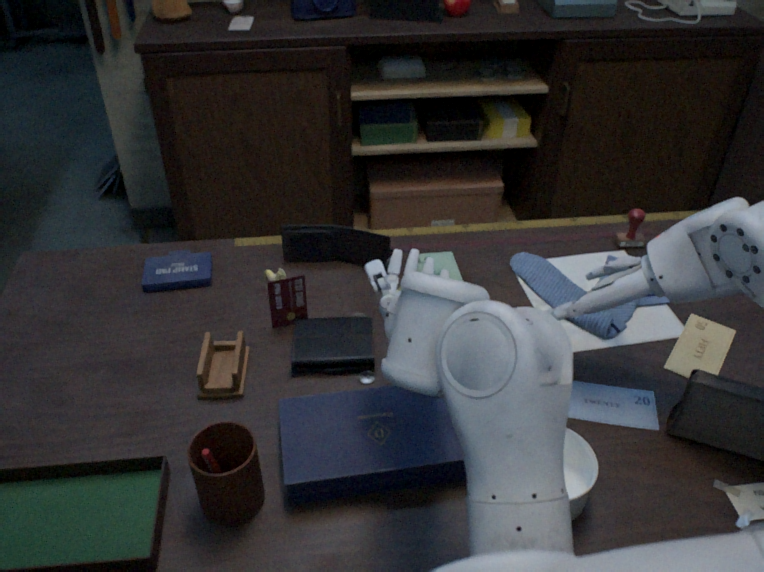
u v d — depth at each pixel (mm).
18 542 714
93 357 939
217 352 938
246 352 939
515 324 498
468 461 523
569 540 505
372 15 2146
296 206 2391
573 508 719
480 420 508
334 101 2156
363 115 2304
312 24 2108
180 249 1139
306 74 2098
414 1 2100
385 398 827
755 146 2656
